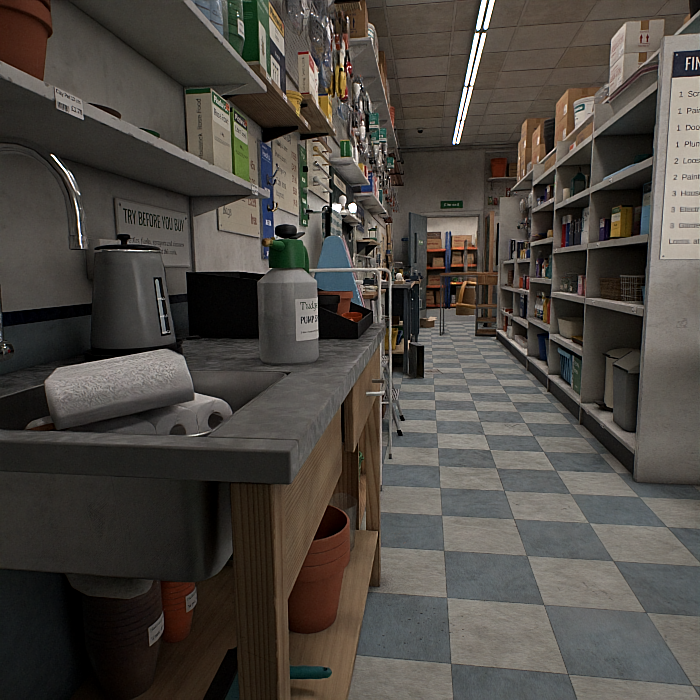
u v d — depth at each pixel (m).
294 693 1.109
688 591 1.777
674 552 2.020
